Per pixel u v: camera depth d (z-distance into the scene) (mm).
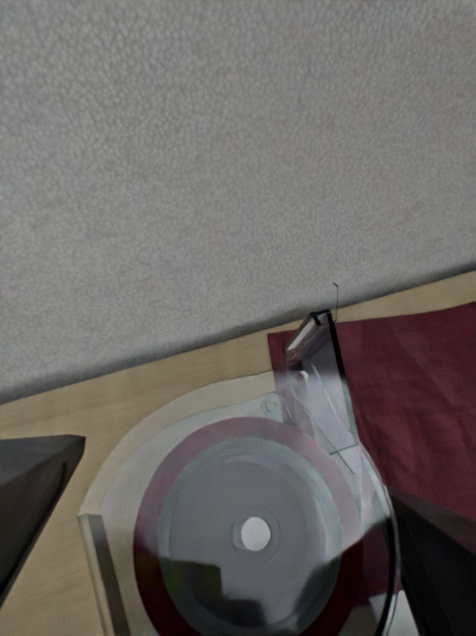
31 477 75
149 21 172
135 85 186
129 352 303
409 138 248
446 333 289
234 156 223
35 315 255
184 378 284
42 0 158
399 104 231
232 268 277
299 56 198
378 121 234
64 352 284
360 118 229
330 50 200
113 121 193
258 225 259
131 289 263
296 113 217
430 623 81
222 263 271
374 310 314
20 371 284
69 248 231
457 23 210
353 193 264
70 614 200
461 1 203
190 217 240
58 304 255
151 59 181
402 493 106
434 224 306
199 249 258
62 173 202
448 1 202
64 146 194
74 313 263
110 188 214
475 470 228
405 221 295
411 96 230
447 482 224
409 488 223
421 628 82
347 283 322
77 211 218
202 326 307
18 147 189
